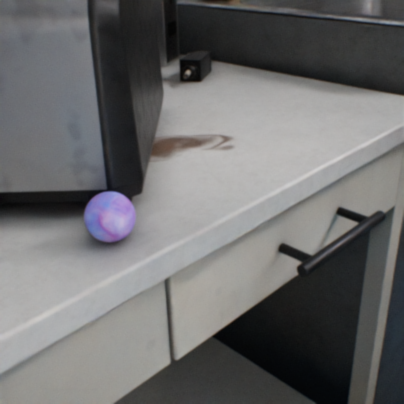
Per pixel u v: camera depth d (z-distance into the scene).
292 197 0.473
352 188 0.589
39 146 0.393
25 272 0.358
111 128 0.390
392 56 0.695
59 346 0.363
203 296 0.455
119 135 0.396
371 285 0.764
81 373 0.386
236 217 0.423
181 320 0.444
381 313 0.779
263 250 0.500
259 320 1.076
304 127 0.589
